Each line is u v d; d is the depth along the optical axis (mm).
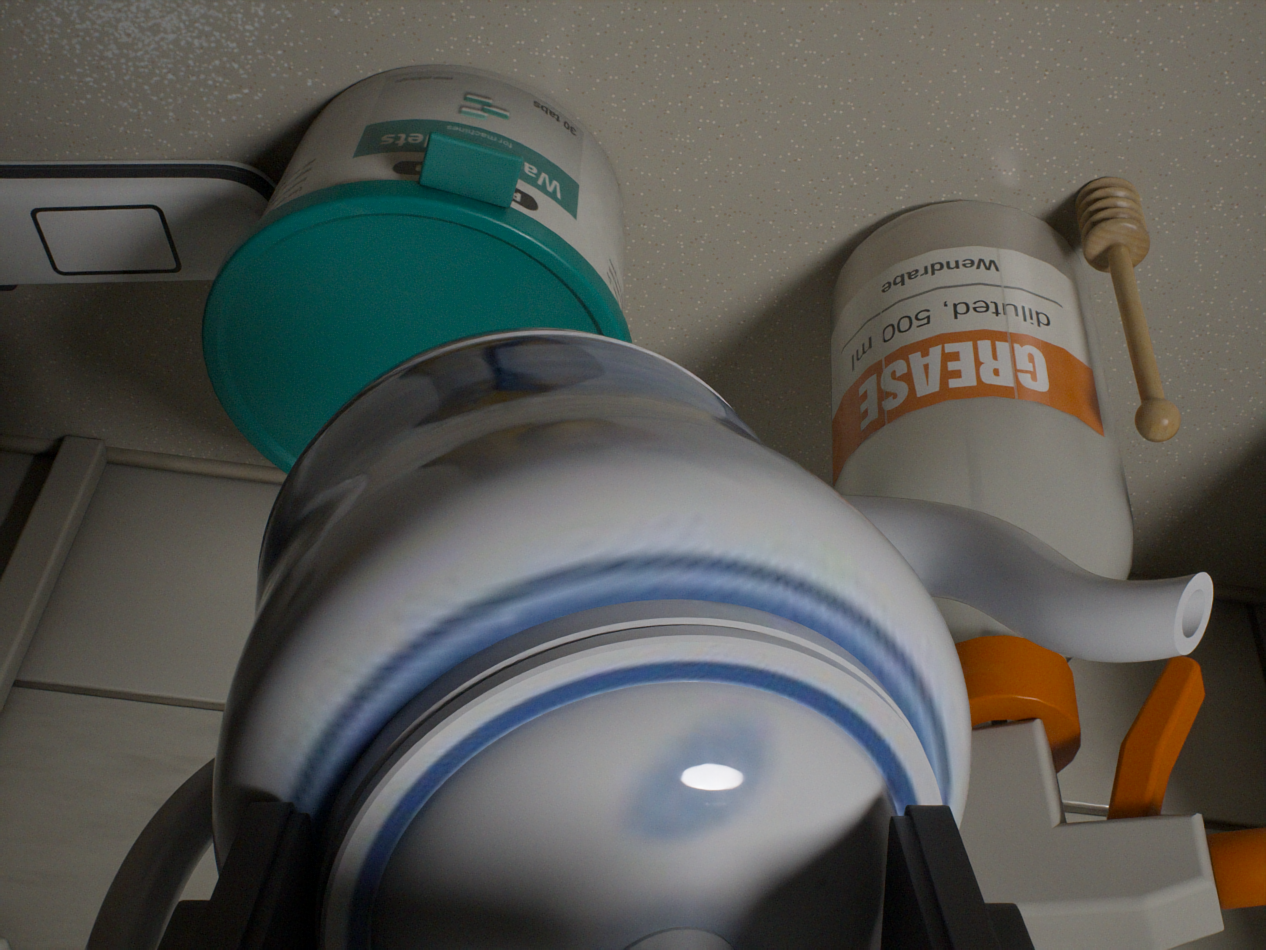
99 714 579
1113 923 395
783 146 542
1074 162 539
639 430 227
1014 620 249
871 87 525
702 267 578
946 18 507
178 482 658
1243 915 571
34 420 651
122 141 558
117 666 594
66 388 638
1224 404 605
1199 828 397
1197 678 434
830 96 528
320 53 529
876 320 523
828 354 601
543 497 212
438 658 208
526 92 527
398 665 209
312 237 475
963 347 494
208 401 638
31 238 564
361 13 519
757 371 609
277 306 493
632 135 543
